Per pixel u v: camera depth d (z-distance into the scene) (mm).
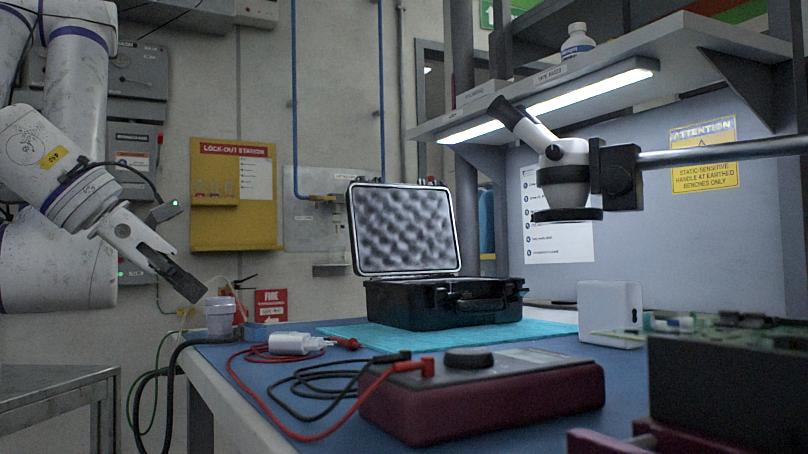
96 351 2160
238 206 2449
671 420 305
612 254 1018
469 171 1311
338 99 2716
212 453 935
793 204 735
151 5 2141
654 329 363
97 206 742
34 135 714
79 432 2118
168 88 2343
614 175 710
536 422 386
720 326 371
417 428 338
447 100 1518
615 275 1012
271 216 2517
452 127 1079
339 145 2705
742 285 809
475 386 362
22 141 705
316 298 2603
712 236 850
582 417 399
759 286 788
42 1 1172
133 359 2221
